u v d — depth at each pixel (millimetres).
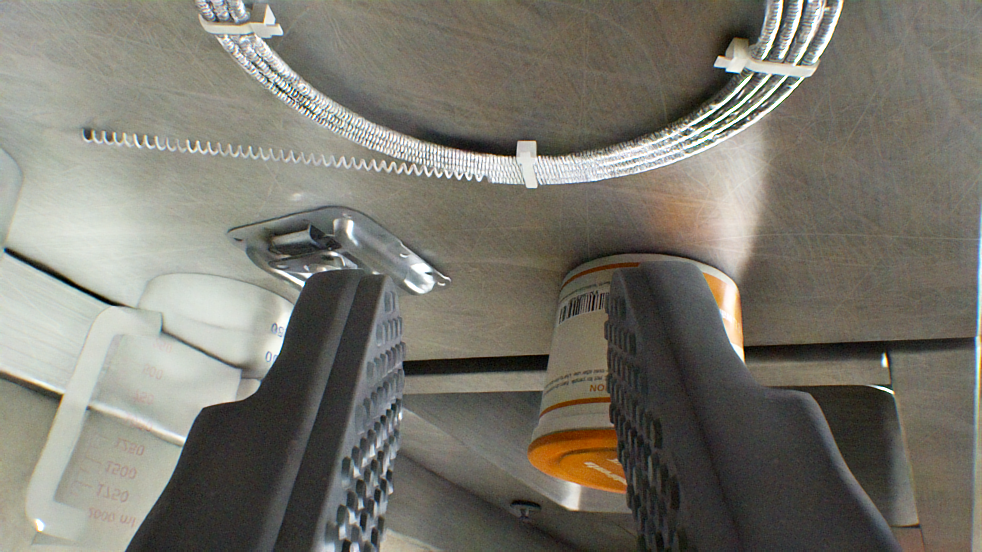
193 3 350
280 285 605
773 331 569
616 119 382
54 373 634
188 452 79
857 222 436
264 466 76
